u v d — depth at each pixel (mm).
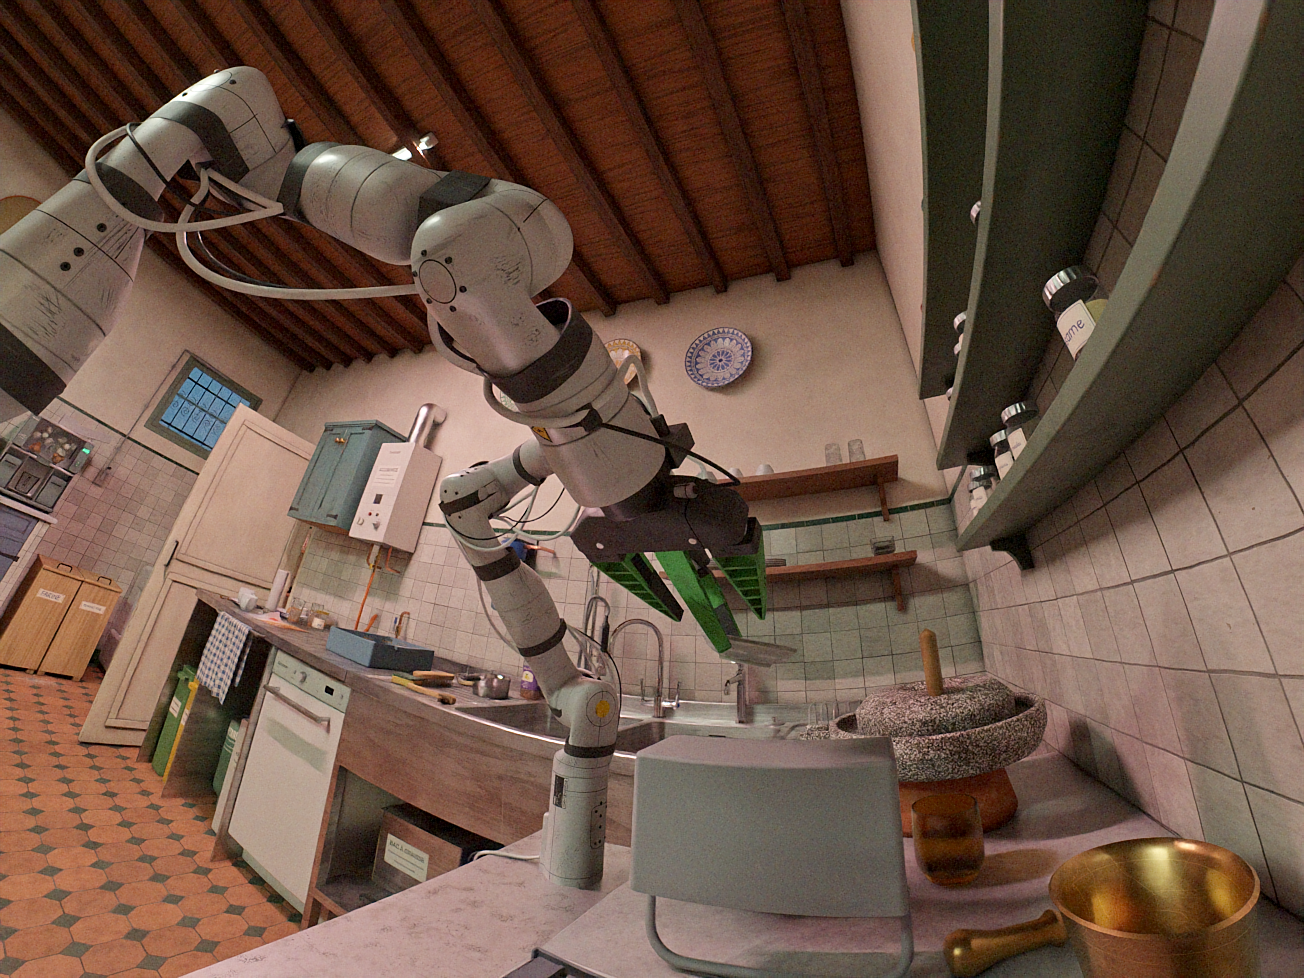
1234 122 112
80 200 143
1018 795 384
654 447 284
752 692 1206
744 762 255
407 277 2582
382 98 1639
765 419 1957
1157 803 232
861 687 1130
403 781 720
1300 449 167
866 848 188
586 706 533
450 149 1932
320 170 233
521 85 1655
